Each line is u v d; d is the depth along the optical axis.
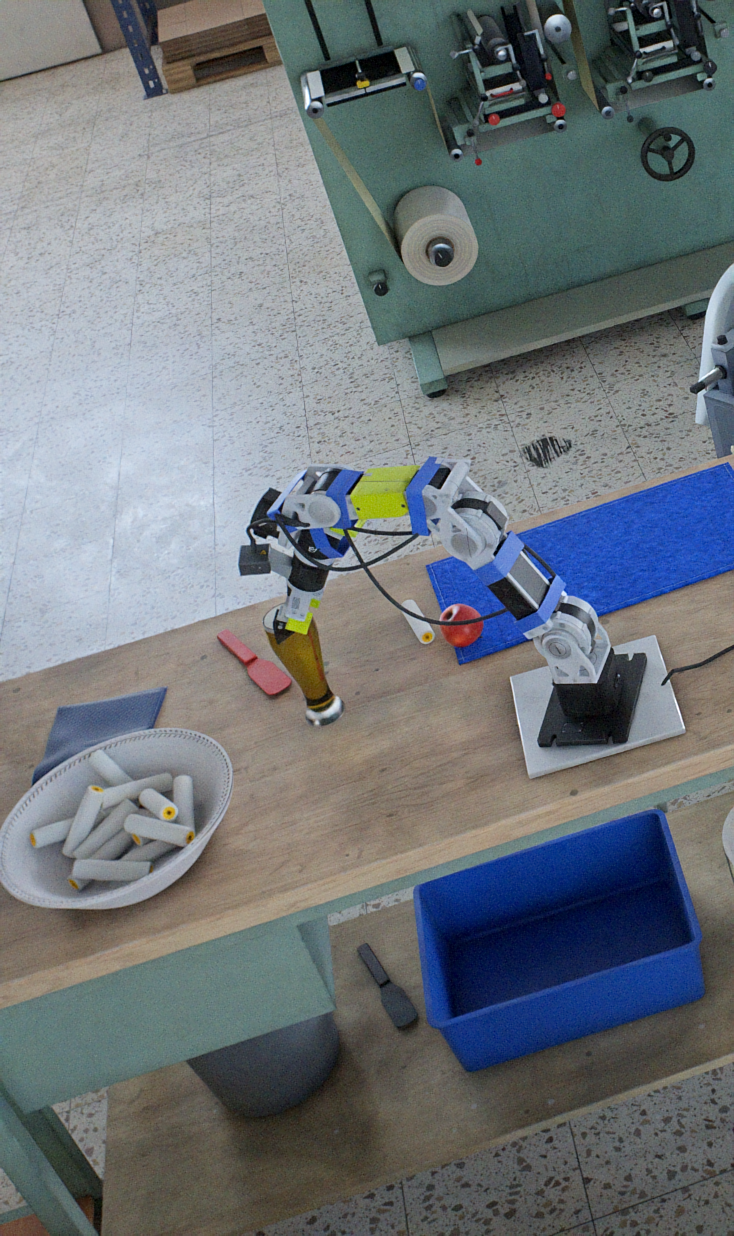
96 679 2.606
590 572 2.593
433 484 2.133
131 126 8.140
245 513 4.747
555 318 5.263
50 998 2.130
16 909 2.188
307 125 4.938
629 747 2.228
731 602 2.466
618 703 2.287
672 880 2.893
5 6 9.147
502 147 5.135
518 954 2.856
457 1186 2.741
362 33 4.852
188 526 4.746
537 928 2.899
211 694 2.515
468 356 5.153
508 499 4.542
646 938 2.833
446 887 2.852
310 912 2.176
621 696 2.299
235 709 2.472
